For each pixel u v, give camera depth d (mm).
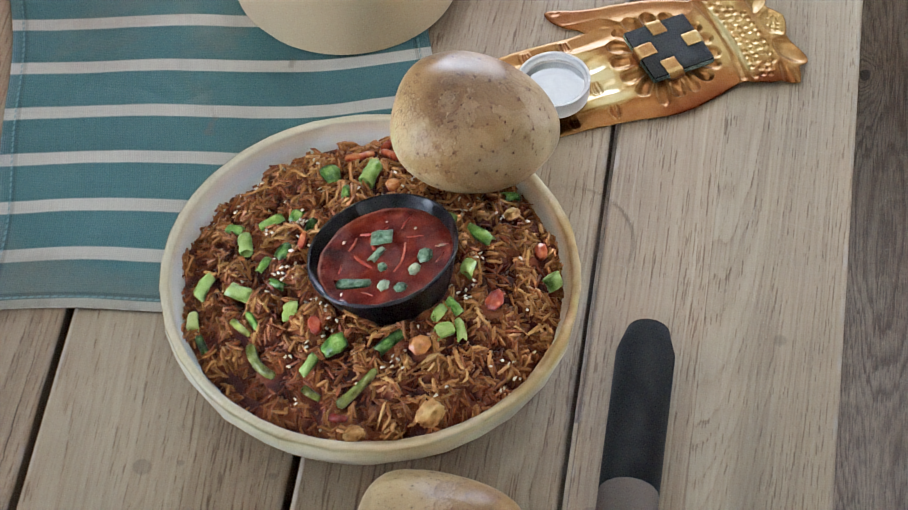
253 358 1259
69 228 1380
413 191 1317
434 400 1244
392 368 1254
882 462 2385
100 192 1398
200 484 1277
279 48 1472
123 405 1307
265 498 1272
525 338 1277
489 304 1273
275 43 1475
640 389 1284
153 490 1273
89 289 1353
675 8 1499
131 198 1396
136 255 1369
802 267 1378
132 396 1311
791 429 1308
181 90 1449
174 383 1317
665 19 1485
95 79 1453
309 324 1259
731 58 1473
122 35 1476
